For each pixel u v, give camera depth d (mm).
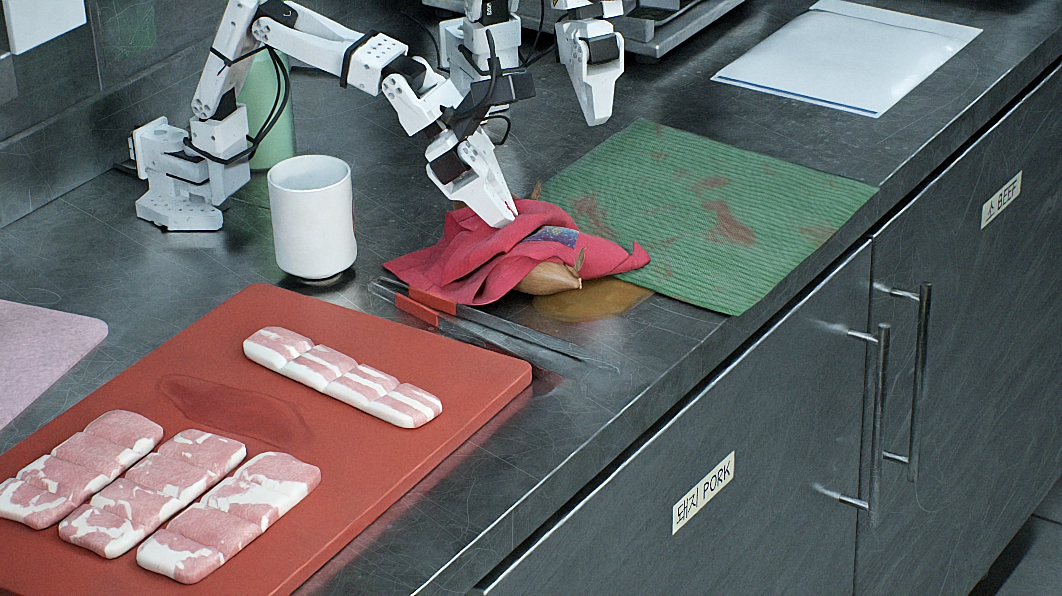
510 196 1918
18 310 1898
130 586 1520
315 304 1868
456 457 1678
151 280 1947
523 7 2393
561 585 1717
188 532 1558
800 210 2024
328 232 1900
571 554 1718
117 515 1576
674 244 1967
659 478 1820
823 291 2018
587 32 1938
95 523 1567
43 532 1581
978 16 2433
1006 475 2671
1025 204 2458
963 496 2545
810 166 2109
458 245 1921
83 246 2009
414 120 1868
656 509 1831
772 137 2170
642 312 1868
